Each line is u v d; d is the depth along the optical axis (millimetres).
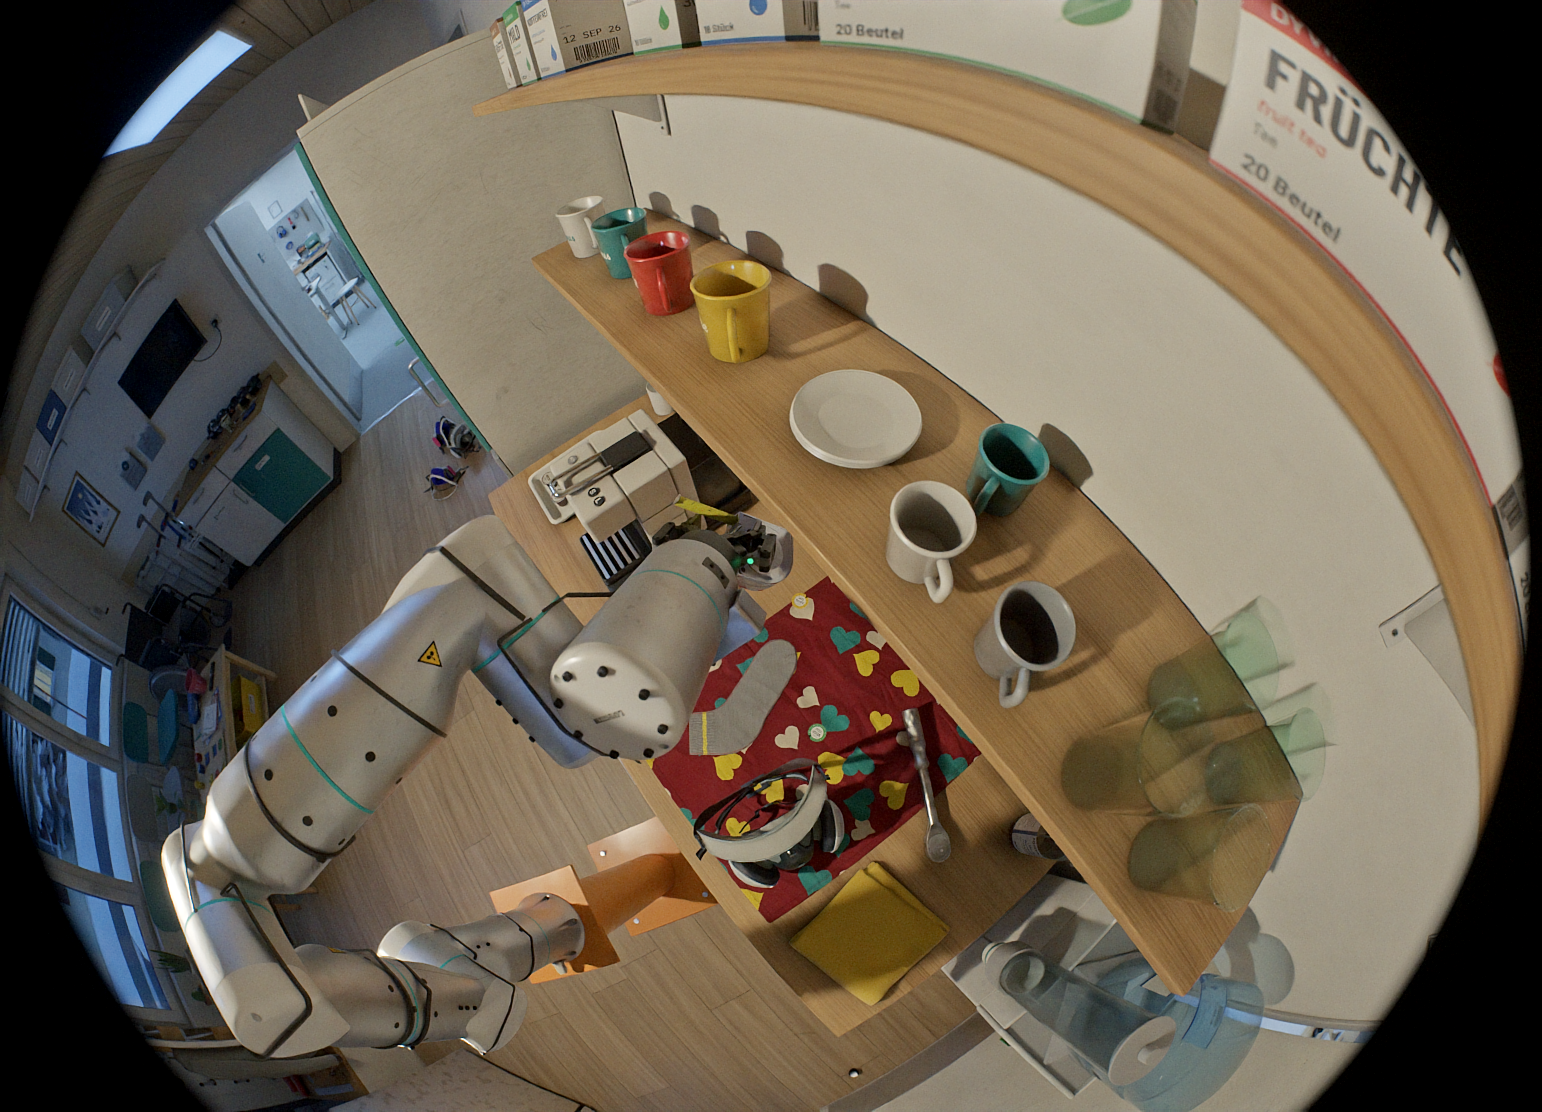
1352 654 150
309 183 2754
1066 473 384
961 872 614
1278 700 237
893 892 605
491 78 380
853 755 718
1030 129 63
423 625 275
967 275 342
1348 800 147
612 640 286
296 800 177
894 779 694
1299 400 145
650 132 536
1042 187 224
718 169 497
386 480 2346
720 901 628
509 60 299
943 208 309
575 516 964
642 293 498
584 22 216
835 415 414
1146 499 313
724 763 728
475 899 1344
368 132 324
